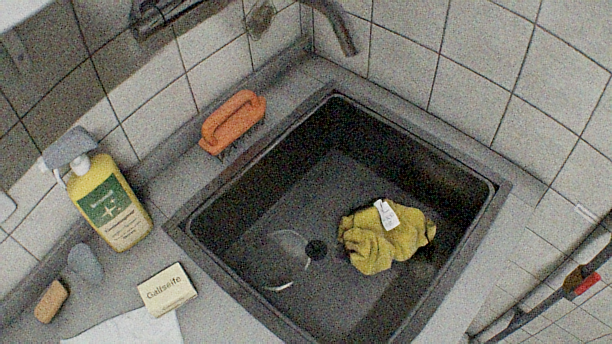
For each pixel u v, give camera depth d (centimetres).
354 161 95.6
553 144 62.6
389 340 54.4
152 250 63.9
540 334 101.5
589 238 67.3
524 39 54.3
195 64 68.6
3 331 51.9
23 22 36.2
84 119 54.1
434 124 79.0
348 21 40.0
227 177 72.2
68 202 58.2
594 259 59.2
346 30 40.1
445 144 75.5
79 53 47.1
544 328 98.1
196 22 63.2
